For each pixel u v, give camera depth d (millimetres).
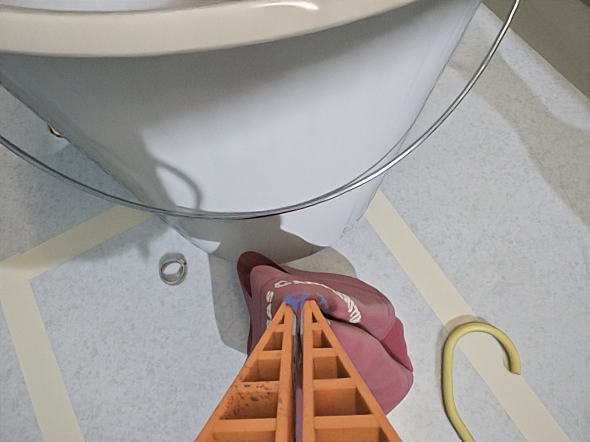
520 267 325
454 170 361
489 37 420
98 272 332
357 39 104
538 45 480
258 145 140
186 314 317
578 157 363
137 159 153
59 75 106
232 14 76
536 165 361
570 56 452
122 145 143
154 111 117
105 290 326
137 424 288
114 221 349
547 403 286
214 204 192
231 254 300
